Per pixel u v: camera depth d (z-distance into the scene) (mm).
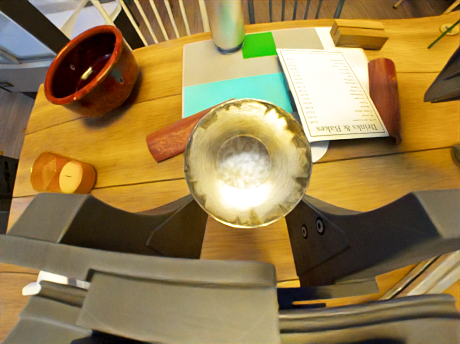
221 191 146
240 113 110
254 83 308
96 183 303
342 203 247
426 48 291
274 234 249
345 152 264
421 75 278
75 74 316
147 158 302
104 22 809
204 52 340
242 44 333
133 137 316
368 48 299
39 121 369
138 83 346
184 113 310
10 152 1368
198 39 356
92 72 332
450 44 287
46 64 735
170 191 283
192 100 315
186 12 1465
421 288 178
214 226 262
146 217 56
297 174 107
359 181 251
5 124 1480
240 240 253
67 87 303
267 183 163
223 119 112
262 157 178
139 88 342
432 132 251
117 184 298
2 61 787
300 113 244
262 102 90
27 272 280
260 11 1357
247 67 318
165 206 85
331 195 252
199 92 317
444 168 235
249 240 251
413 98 270
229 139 178
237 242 253
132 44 1043
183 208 86
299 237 98
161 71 346
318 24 332
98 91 254
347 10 1272
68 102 238
